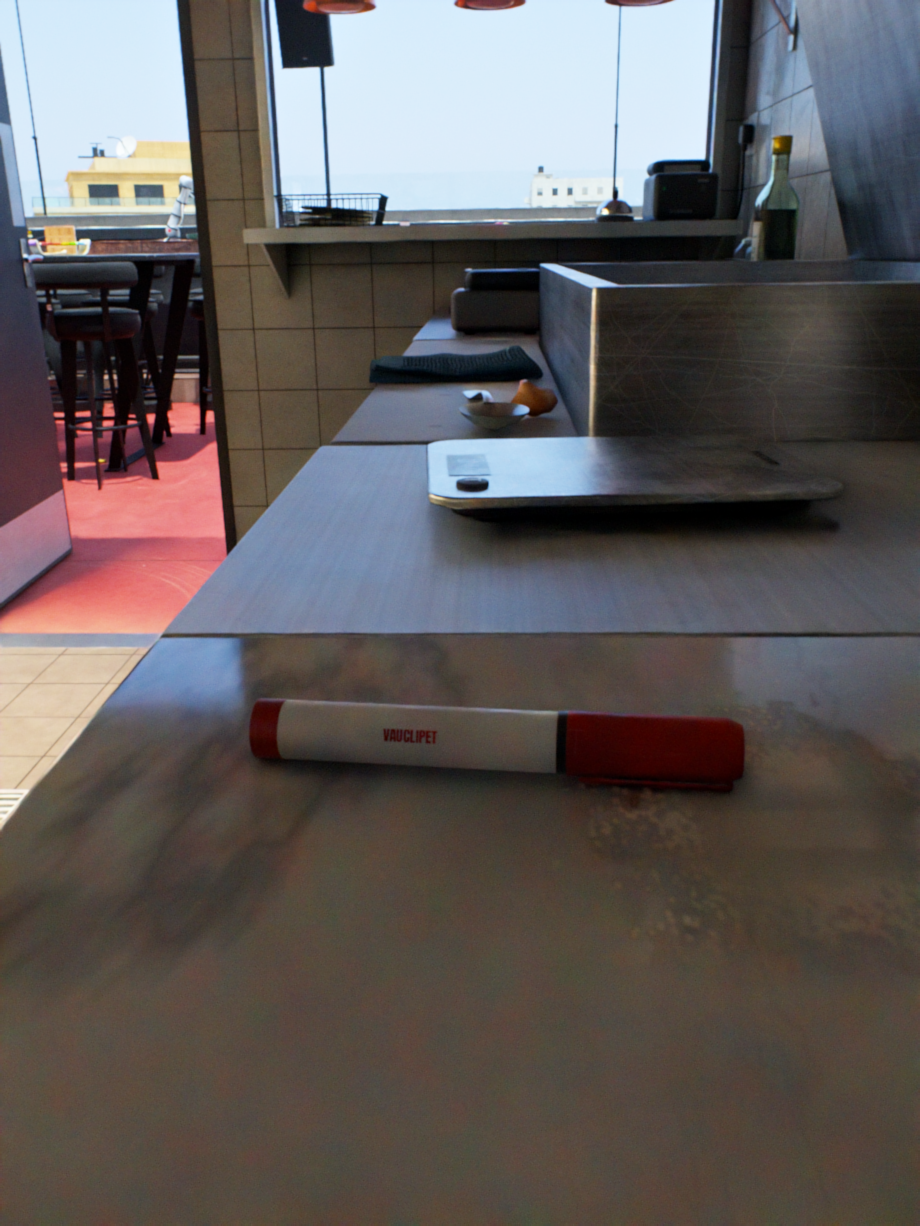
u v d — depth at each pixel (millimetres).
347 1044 193
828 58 1399
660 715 282
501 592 443
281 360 2616
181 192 8866
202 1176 166
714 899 233
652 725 278
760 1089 182
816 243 1853
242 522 2761
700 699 336
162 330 7569
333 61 8879
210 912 232
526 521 556
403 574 469
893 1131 173
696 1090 182
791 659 367
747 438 677
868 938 220
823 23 1378
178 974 213
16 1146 172
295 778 291
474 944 220
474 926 226
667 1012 200
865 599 427
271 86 2590
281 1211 160
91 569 3610
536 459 623
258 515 2753
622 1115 177
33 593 3366
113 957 218
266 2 2529
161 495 4681
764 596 433
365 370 2616
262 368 2624
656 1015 199
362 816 271
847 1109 177
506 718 285
